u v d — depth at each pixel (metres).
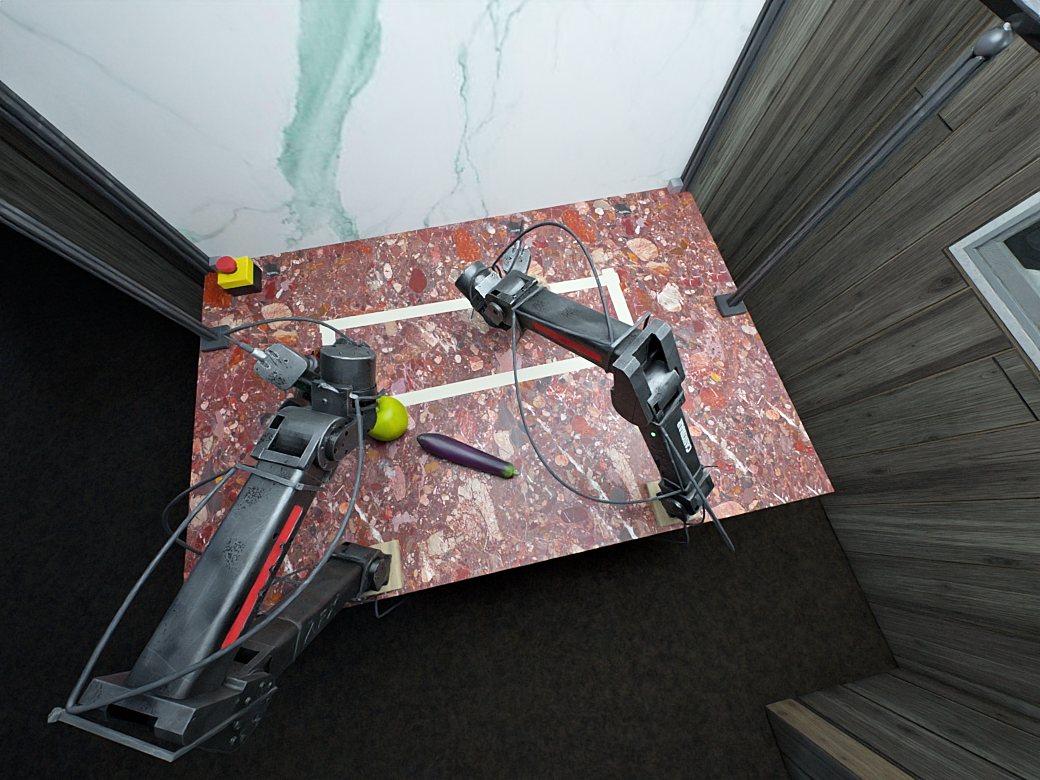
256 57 0.577
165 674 0.277
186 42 0.545
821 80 0.940
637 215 0.980
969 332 1.004
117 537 1.580
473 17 0.588
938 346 1.078
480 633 1.463
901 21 0.848
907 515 1.264
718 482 0.755
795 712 1.301
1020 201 0.872
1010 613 1.044
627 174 0.943
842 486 1.487
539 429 0.791
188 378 1.817
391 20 0.570
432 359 0.845
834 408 1.451
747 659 1.434
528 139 0.799
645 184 0.987
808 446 0.779
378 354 0.849
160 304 0.712
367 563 0.569
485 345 0.856
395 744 1.349
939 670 1.269
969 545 1.106
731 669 1.424
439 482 0.755
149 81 0.577
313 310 0.887
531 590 1.513
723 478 0.757
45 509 1.617
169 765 1.330
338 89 0.640
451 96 0.688
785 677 1.415
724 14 0.658
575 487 0.752
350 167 0.773
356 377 0.423
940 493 1.153
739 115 0.979
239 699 0.311
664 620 1.478
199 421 0.797
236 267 0.858
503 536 0.722
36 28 0.501
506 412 0.803
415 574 0.700
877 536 1.385
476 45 0.623
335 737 1.356
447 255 0.939
